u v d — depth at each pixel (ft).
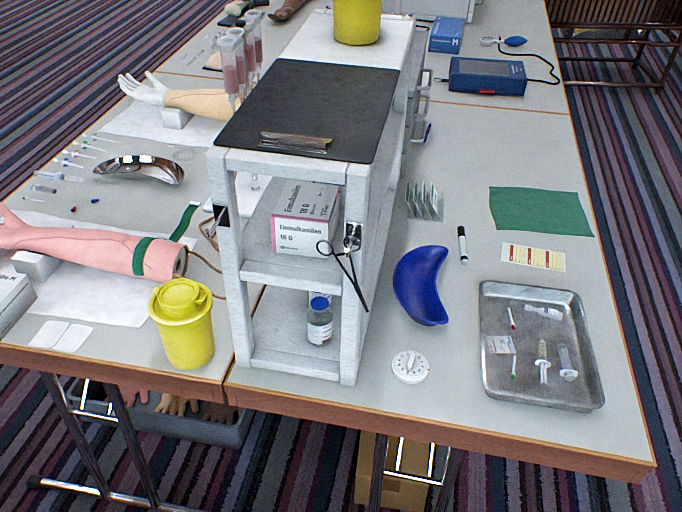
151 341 3.684
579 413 3.330
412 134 5.610
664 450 5.879
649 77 12.781
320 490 5.465
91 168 5.267
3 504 5.332
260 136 2.683
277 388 3.419
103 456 5.702
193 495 5.409
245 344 3.379
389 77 3.239
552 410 3.341
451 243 4.521
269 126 2.762
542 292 3.988
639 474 3.185
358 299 2.953
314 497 5.412
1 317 3.643
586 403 3.247
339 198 3.401
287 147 2.599
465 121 6.140
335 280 2.954
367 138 2.689
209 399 3.591
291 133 2.712
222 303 3.959
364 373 3.516
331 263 3.057
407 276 4.183
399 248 4.460
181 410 6.053
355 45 3.639
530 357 3.638
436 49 7.627
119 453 5.728
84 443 4.736
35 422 5.987
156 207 4.819
